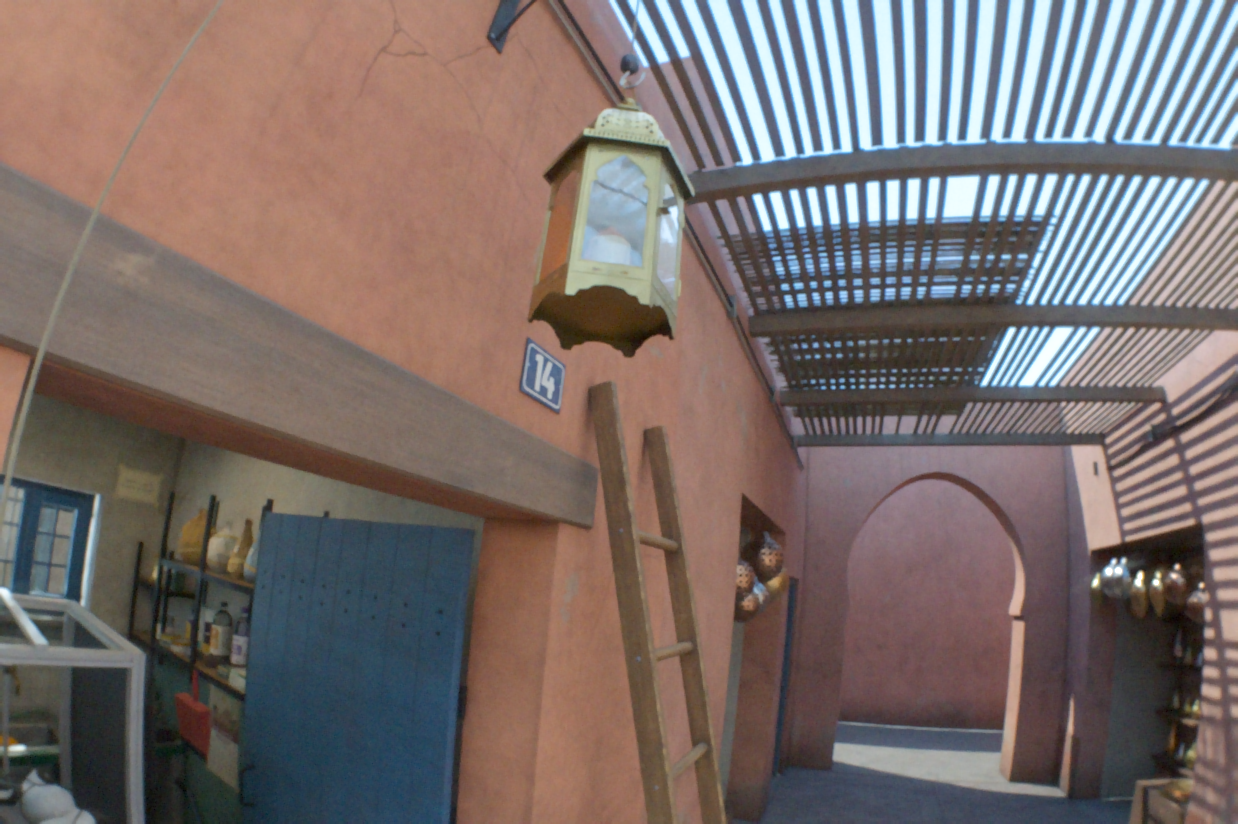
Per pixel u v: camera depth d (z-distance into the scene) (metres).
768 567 3.844
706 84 1.539
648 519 1.627
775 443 3.939
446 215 0.822
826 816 4.117
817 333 2.969
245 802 1.419
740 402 2.816
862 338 3.198
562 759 1.158
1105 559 4.200
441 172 0.803
